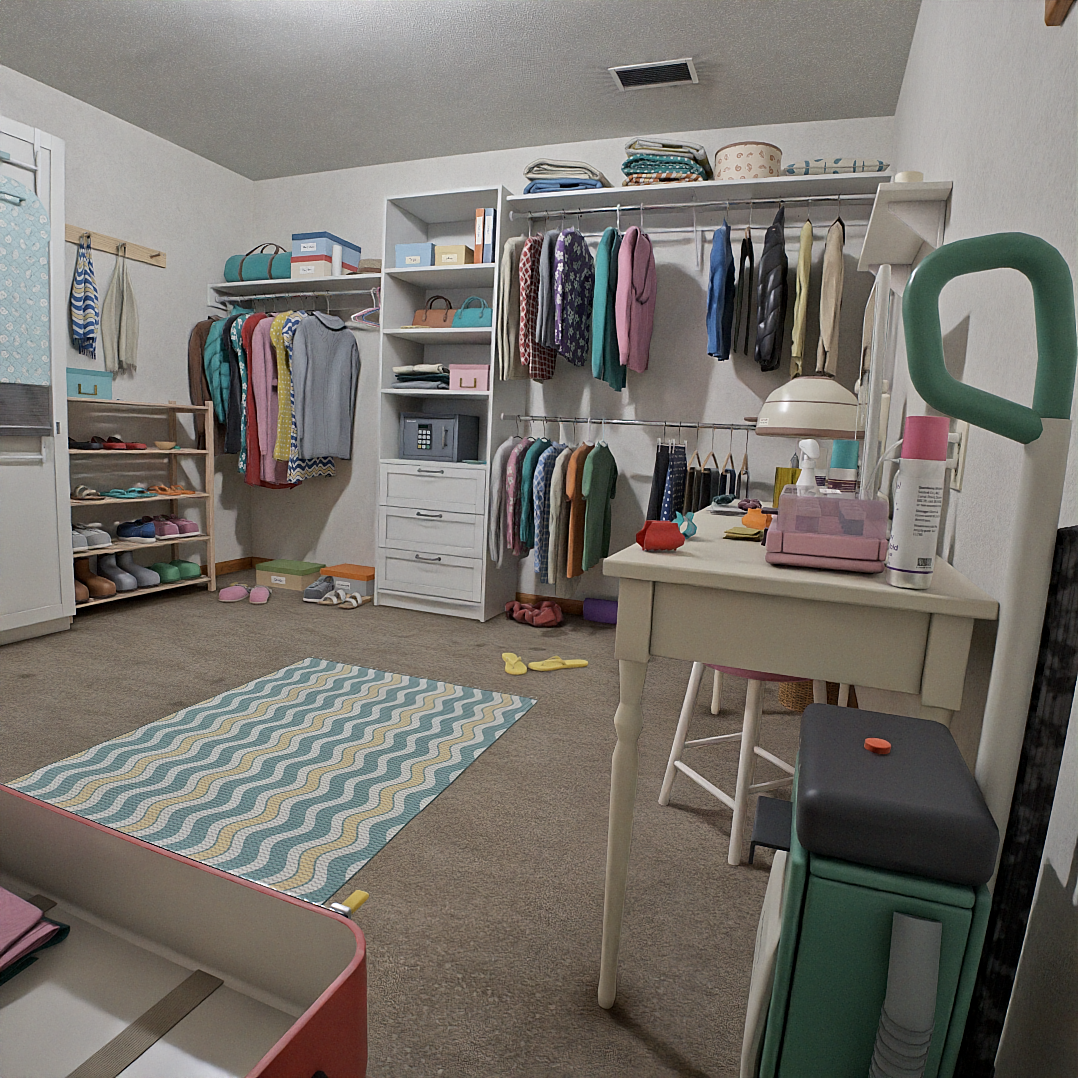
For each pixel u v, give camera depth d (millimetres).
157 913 546
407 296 3682
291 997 502
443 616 3556
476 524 3440
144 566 3760
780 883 649
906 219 1530
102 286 3352
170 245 3692
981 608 818
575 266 3225
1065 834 581
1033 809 548
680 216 3305
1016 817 585
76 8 2377
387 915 1302
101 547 3193
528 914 1329
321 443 3788
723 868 1508
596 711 2389
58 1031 460
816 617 921
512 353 3205
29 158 2545
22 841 604
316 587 3692
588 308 3442
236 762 1867
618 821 1048
